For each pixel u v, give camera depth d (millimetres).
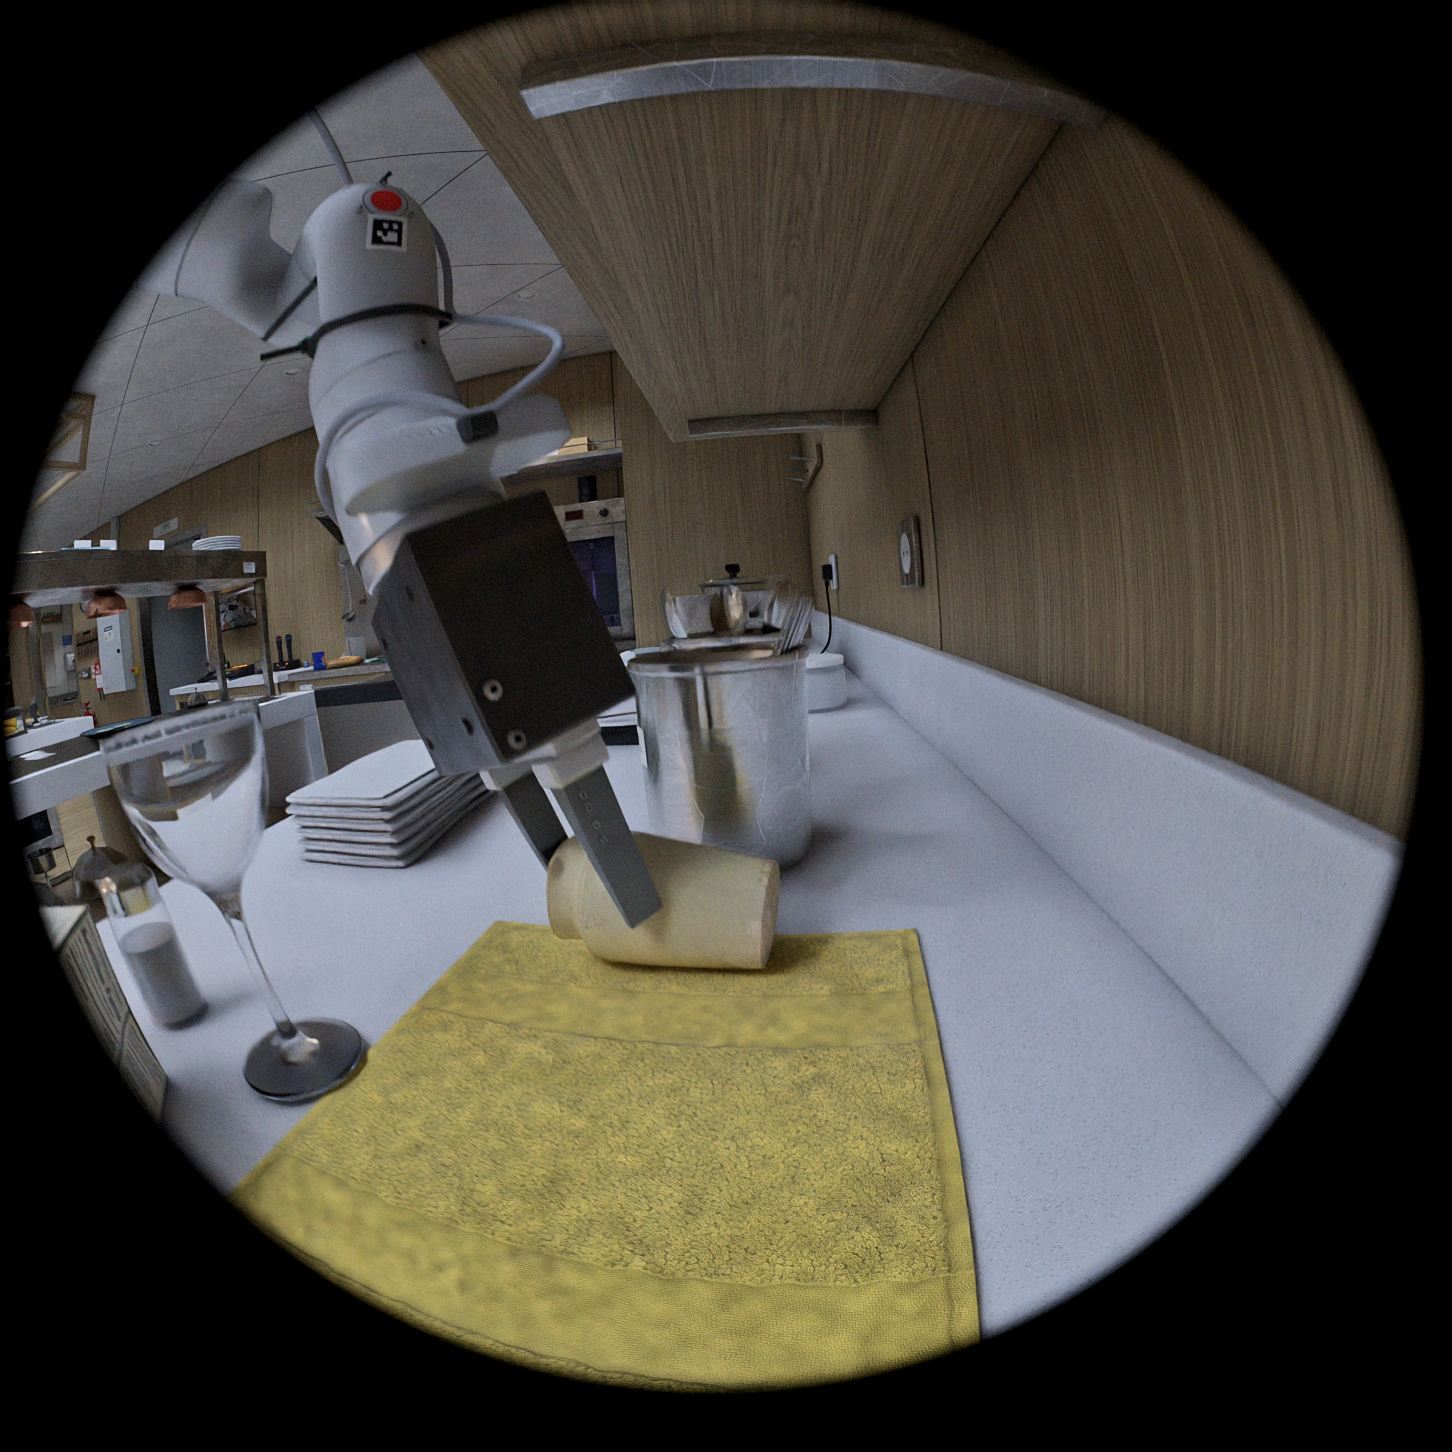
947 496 576
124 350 1482
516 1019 239
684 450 2164
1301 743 148
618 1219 132
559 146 232
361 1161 140
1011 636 453
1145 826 240
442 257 244
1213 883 181
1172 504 222
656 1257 117
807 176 281
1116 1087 155
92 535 3705
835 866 390
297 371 2530
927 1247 110
